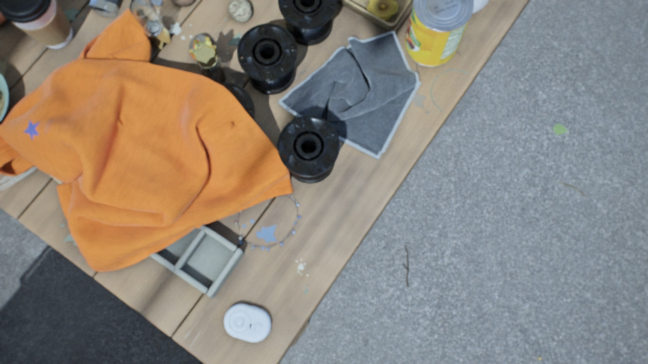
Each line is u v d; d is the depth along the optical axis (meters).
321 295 0.798
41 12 0.792
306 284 0.802
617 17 1.768
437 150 1.679
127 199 0.769
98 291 1.597
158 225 0.775
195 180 0.784
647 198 1.640
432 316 1.572
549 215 1.632
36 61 0.886
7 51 0.887
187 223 0.781
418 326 1.566
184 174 0.788
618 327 1.561
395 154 0.844
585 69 1.731
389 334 1.562
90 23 0.896
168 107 0.824
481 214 1.634
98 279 0.807
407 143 0.847
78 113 0.790
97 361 1.555
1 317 1.584
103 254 0.774
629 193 1.644
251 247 0.813
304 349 1.555
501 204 1.641
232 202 0.798
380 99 0.837
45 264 1.615
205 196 0.807
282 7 0.831
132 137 0.808
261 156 0.808
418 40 0.822
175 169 0.790
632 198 1.641
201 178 0.787
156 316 0.794
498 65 1.738
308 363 1.547
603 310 1.572
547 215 1.632
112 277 0.807
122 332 1.571
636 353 1.546
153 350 1.559
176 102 0.823
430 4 0.786
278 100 0.865
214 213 0.791
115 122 0.791
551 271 1.596
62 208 0.815
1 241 1.631
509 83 1.724
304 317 0.792
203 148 0.781
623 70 1.729
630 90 1.714
